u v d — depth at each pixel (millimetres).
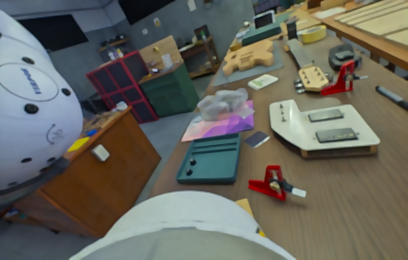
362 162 340
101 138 1504
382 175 308
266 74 873
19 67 101
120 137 1677
